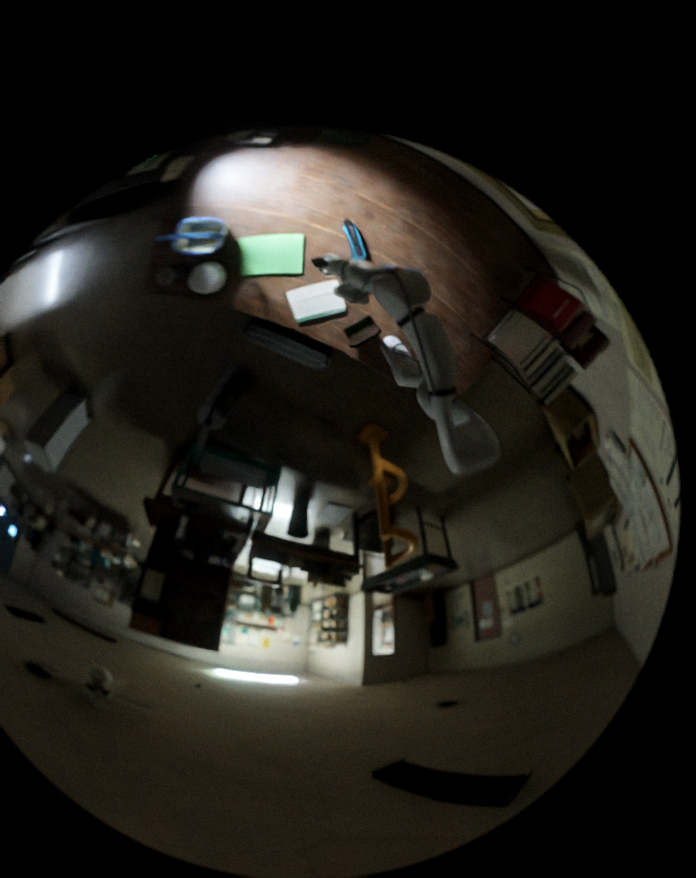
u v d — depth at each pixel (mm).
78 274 552
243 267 551
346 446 2328
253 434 2281
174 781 538
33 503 4591
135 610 1685
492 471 2323
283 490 3025
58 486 3419
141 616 1703
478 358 741
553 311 259
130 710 1340
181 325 1315
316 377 1728
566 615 2764
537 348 395
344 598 7696
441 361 292
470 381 851
